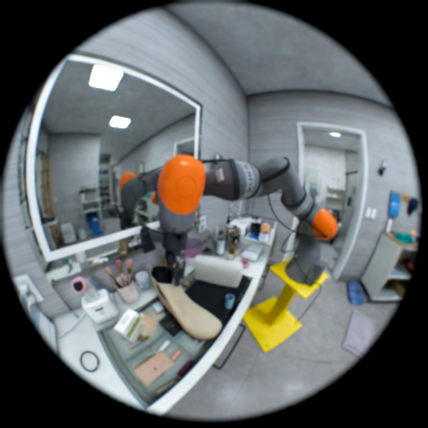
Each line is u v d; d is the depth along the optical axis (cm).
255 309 91.8
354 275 78.7
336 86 43.5
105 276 33.1
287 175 38.3
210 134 77.7
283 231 145.6
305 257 51.3
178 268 27.2
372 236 63.0
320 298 82.1
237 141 118.5
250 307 96.1
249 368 35.4
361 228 75.4
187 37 28.3
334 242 202.6
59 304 12.7
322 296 83.5
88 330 14.1
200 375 12.2
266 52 44.2
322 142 210.7
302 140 107.8
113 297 31.1
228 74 81.5
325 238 42.1
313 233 46.9
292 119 106.6
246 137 142.0
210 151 81.3
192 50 38.0
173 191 25.6
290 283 52.4
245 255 70.5
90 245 26.7
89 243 26.4
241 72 81.9
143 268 49.7
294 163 121.7
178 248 29.8
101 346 11.6
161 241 29.5
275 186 43.3
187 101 49.4
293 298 60.5
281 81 80.7
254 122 137.4
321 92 66.8
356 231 80.1
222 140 92.5
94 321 18.7
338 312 53.2
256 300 104.3
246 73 82.3
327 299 76.3
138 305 33.3
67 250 19.4
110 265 35.5
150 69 28.0
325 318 55.5
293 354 36.4
